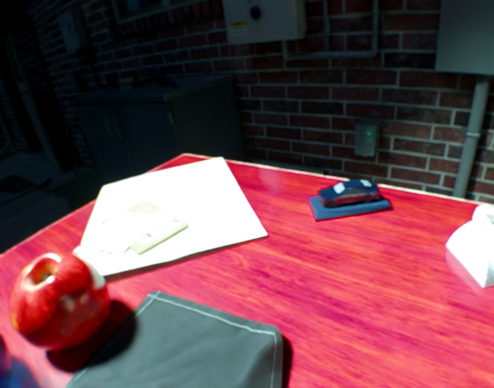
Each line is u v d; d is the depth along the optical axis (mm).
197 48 1717
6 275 314
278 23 1255
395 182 1533
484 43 934
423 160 1398
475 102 1097
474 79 1109
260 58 1549
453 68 1031
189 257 314
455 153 1302
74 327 203
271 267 289
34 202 2681
